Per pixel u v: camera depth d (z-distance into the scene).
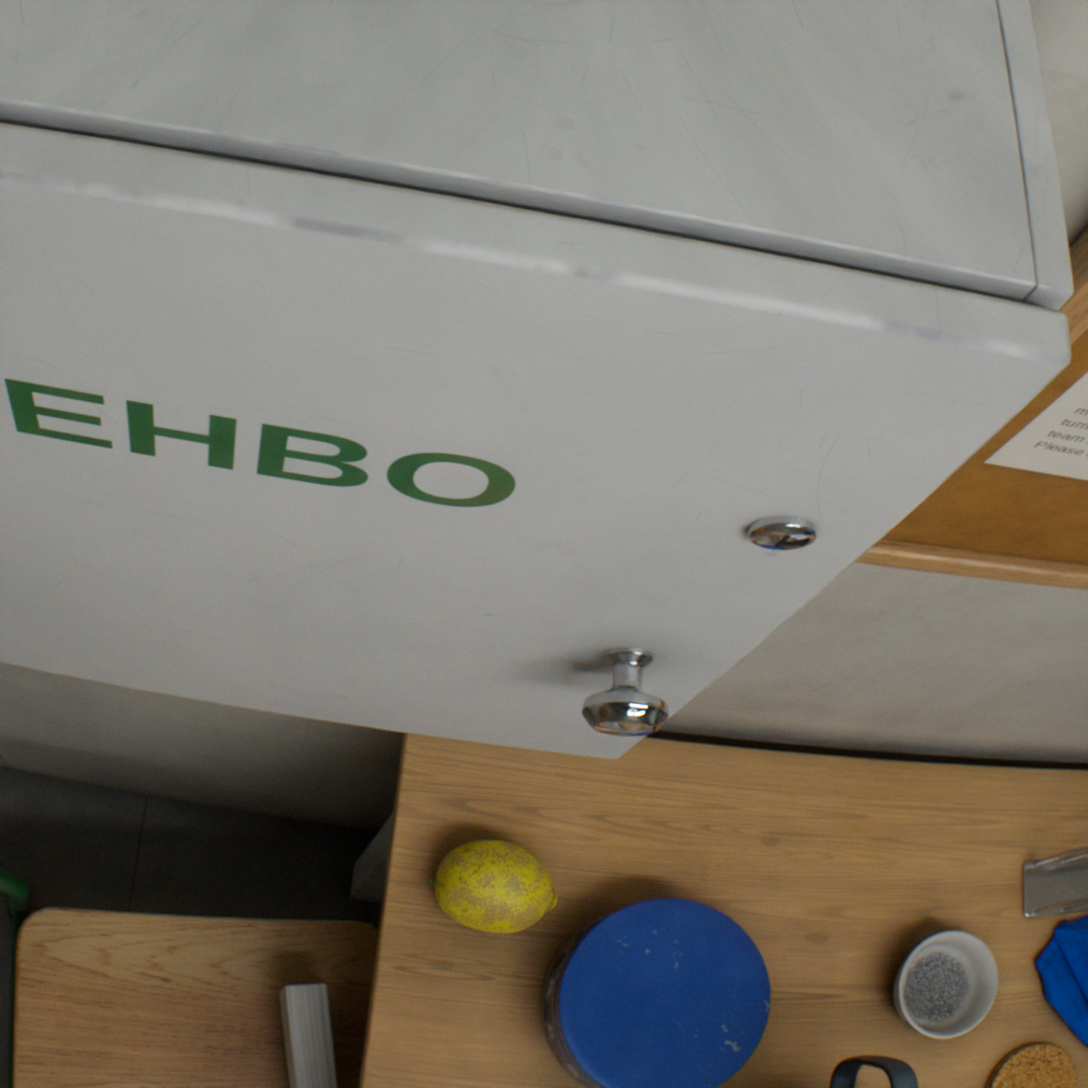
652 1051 1.034
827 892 1.175
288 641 0.623
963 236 0.364
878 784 1.228
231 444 0.449
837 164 0.369
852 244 0.358
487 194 0.356
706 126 0.368
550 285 0.350
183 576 0.565
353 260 0.351
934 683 1.085
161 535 0.528
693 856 1.179
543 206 0.358
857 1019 1.121
